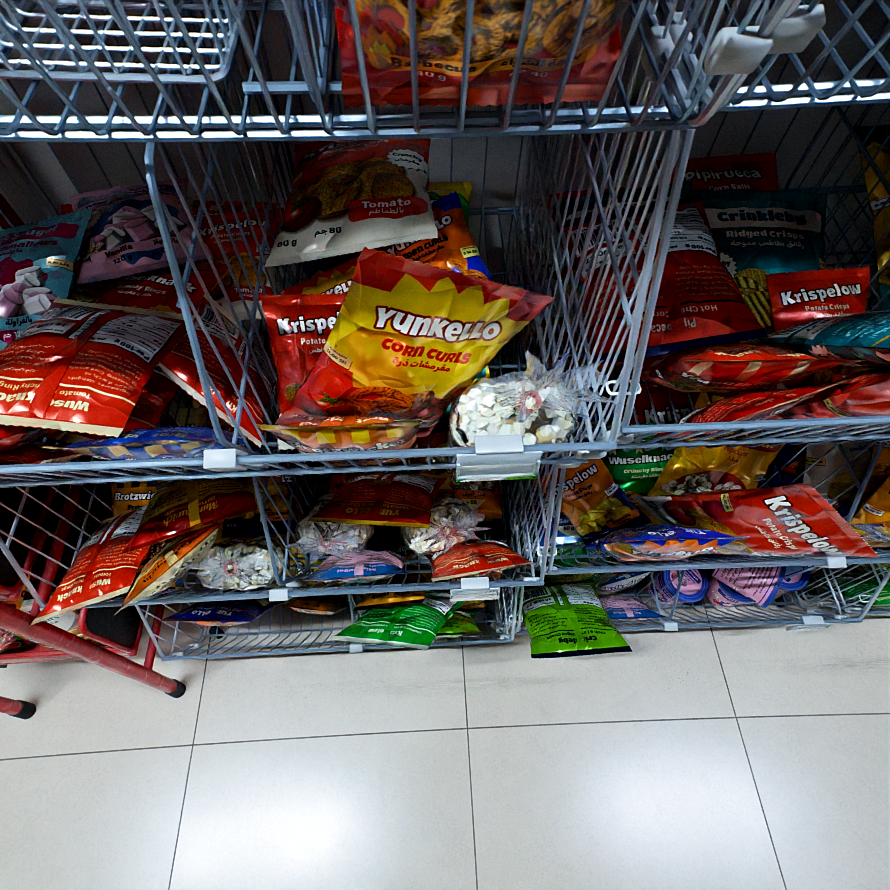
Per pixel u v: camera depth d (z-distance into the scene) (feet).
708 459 2.971
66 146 2.863
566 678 4.437
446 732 4.252
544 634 3.672
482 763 4.157
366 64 0.979
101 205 2.450
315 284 2.268
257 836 3.950
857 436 1.958
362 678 4.431
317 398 1.788
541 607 3.884
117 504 3.196
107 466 1.579
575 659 4.505
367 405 1.816
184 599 2.712
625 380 1.491
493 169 3.050
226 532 3.192
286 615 4.663
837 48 2.650
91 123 1.112
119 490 3.217
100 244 2.318
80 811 4.027
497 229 3.380
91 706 4.342
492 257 3.558
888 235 2.606
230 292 2.349
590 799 4.056
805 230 2.484
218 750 4.197
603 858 3.897
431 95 1.073
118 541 2.750
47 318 1.940
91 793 4.076
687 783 4.109
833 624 4.653
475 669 4.465
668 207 1.295
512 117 1.132
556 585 4.196
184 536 2.678
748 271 2.401
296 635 4.587
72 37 0.835
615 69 0.924
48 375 1.700
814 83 1.170
